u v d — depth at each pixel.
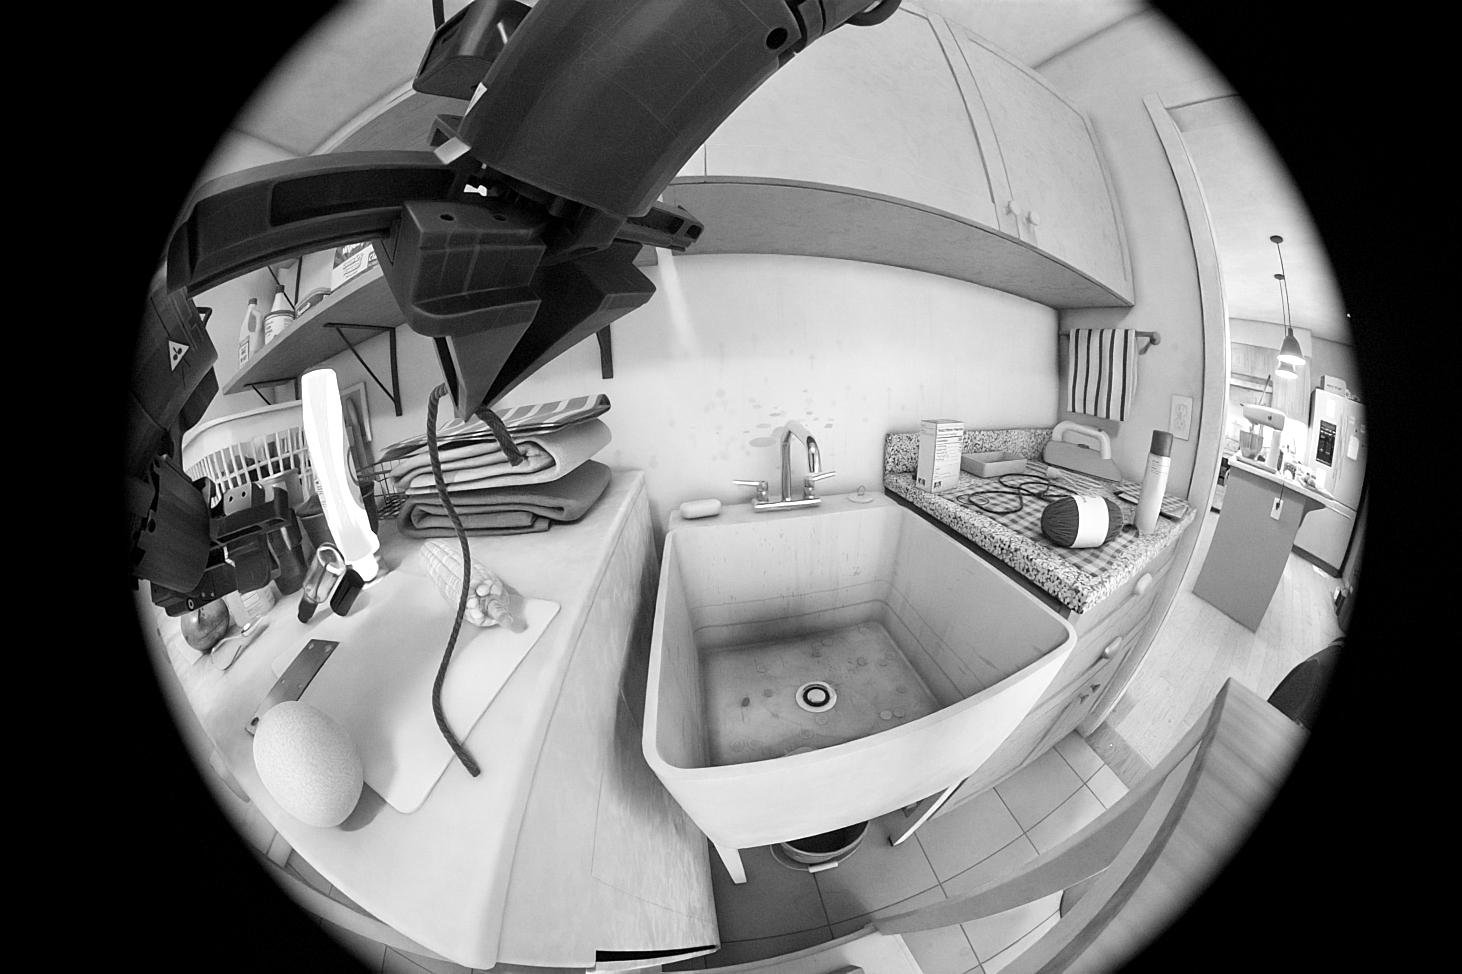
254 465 0.187
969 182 0.379
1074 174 0.376
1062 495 0.572
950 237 0.478
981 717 0.249
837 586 0.752
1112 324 0.595
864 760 0.226
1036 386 0.851
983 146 0.349
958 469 0.676
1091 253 0.438
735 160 0.337
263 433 0.208
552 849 0.094
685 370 0.709
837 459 0.812
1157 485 0.332
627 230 0.081
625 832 0.187
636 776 0.271
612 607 0.337
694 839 0.446
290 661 0.085
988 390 0.826
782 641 0.760
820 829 0.311
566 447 0.367
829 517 0.710
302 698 0.068
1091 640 0.366
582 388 0.685
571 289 0.083
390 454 0.327
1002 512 0.529
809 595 0.746
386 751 0.078
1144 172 0.252
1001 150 0.352
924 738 0.233
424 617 0.197
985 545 0.485
